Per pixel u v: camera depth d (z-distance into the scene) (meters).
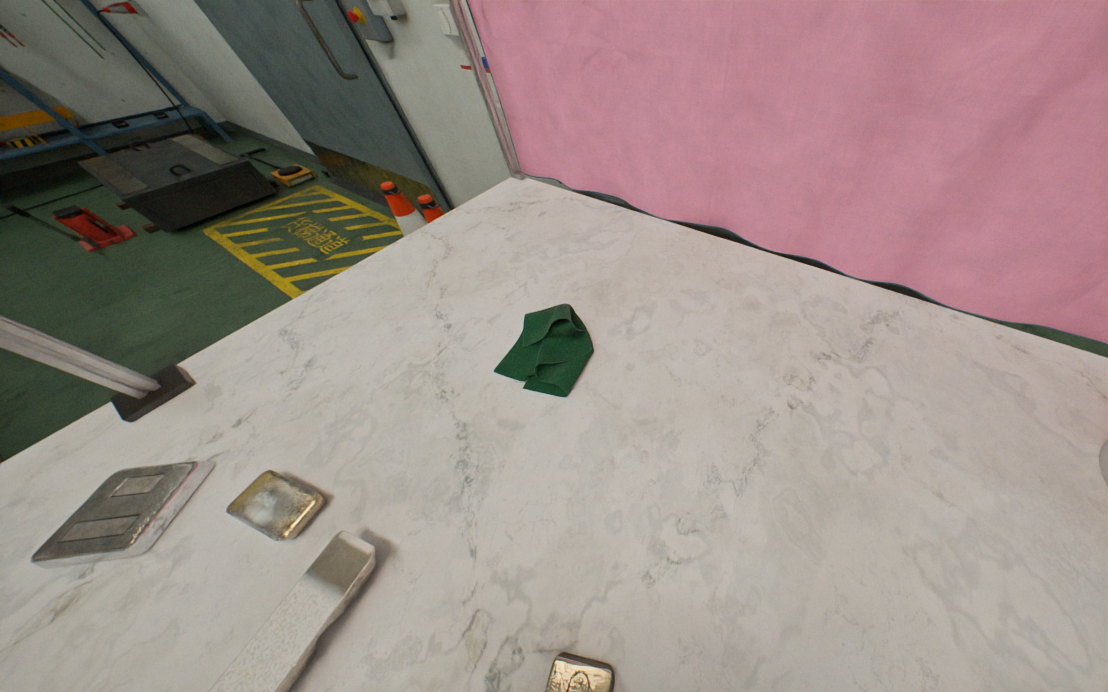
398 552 0.323
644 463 0.378
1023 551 0.319
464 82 1.348
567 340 0.493
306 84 1.898
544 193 0.823
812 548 0.322
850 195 0.522
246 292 1.773
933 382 0.447
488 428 0.408
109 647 0.279
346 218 2.280
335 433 0.405
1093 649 0.274
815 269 0.612
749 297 0.563
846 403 0.427
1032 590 0.299
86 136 2.635
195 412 0.426
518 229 0.712
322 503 0.346
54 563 0.311
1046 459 0.377
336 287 0.589
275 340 0.507
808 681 0.263
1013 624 0.284
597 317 0.534
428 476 0.370
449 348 0.493
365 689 0.262
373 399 0.437
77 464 0.383
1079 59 0.326
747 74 0.485
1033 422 0.407
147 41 2.951
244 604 0.297
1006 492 0.354
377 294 0.576
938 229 0.488
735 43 0.464
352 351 0.491
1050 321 0.501
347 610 0.294
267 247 2.055
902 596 0.297
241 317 1.647
